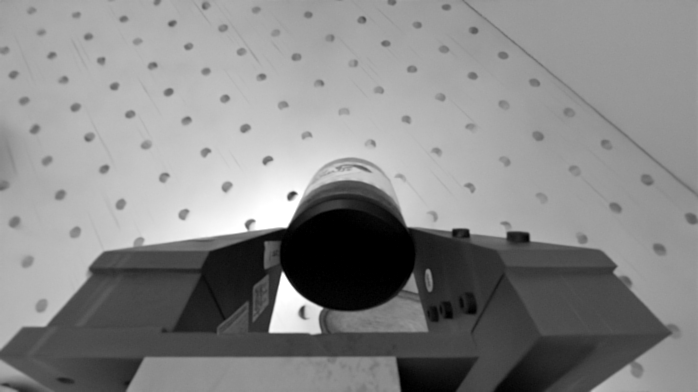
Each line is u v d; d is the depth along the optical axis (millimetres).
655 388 222
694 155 253
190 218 278
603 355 54
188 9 369
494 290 64
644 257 253
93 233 277
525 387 64
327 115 311
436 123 303
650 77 248
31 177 298
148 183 292
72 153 306
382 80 323
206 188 288
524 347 54
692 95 232
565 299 55
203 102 322
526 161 286
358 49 339
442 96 319
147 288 57
